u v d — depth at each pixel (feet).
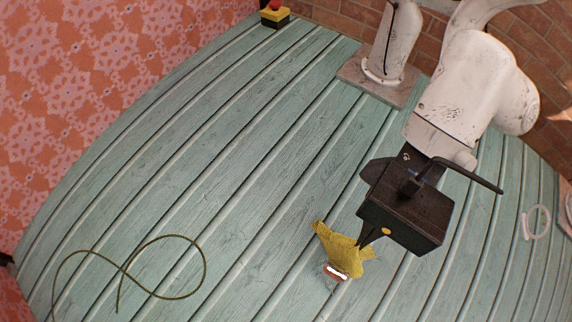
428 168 0.457
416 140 0.700
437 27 2.104
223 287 1.260
